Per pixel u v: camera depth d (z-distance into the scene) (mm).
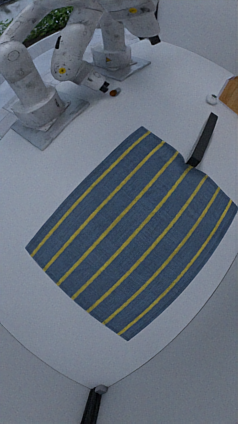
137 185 353
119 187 354
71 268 331
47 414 94
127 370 279
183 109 386
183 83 408
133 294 316
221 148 361
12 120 1314
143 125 380
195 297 307
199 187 346
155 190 349
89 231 342
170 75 418
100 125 386
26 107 311
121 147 370
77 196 356
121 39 297
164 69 425
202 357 173
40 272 334
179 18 276
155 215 341
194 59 445
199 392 99
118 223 342
